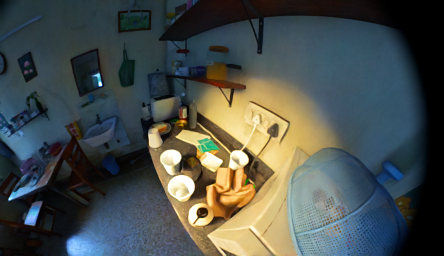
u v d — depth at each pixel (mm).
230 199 324
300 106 200
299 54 122
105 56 597
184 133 701
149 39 749
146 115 814
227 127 600
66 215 441
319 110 137
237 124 522
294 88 197
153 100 737
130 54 762
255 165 461
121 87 950
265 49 216
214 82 356
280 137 286
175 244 653
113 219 736
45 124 378
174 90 1117
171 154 465
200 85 680
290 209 83
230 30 277
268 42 188
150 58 928
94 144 784
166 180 431
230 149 592
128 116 1221
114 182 1169
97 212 723
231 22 236
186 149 585
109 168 1145
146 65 962
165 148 590
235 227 135
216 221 286
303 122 205
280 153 327
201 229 263
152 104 722
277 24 113
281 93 252
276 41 161
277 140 301
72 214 510
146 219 852
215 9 161
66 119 614
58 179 704
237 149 558
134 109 1221
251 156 474
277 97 274
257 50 244
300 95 186
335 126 95
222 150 586
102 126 957
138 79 1020
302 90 173
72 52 301
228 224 205
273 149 358
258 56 259
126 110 1159
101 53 544
